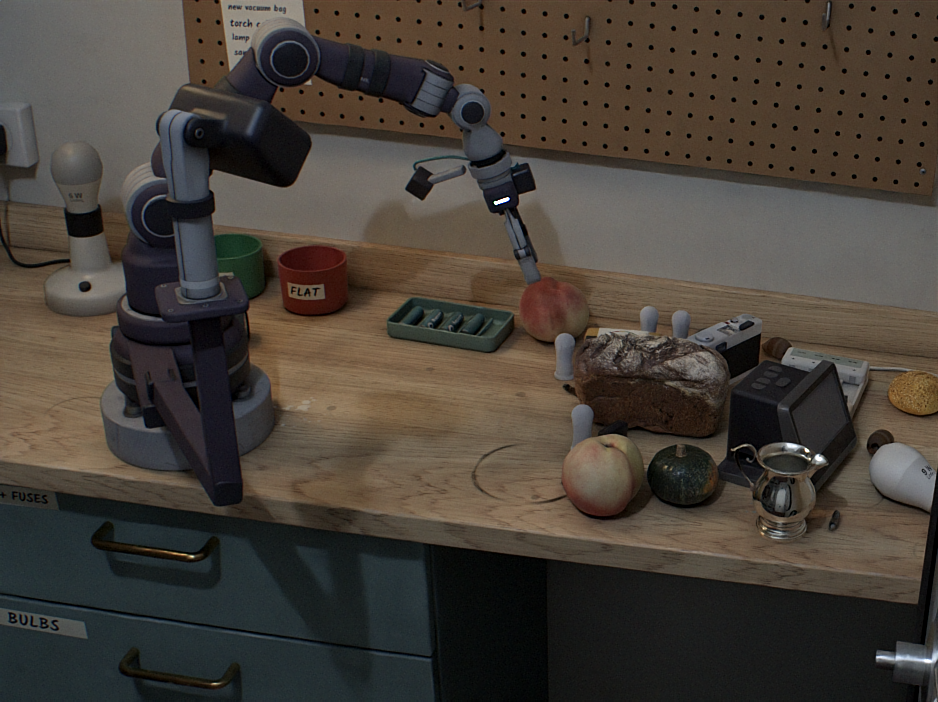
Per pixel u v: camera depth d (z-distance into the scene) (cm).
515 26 153.0
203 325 97.6
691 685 201.2
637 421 145.6
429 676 141.2
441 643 142.6
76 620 139.7
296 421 140.0
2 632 141.0
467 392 150.0
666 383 143.1
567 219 166.6
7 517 133.5
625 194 164.8
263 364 149.7
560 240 167.9
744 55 153.9
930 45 152.7
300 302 160.2
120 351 126.1
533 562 182.4
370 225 167.7
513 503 132.0
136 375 120.2
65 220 166.5
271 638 139.7
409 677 141.4
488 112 136.0
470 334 157.7
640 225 166.7
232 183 165.4
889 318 169.7
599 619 195.9
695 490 133.1
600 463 128.3
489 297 170.0
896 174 160.2
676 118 157.7
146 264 122.8
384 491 130.8
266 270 169.1
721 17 151.9
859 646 196.6
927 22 151.5
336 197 166.0
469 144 136.9
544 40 153.7
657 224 166.6
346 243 167.3
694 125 158.0
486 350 158.3
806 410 138.1
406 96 131.0
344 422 141.1
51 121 161.9
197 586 136.7
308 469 132.4
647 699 202.8
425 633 138.4
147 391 116.0
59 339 148.7
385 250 167.3
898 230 166.0
